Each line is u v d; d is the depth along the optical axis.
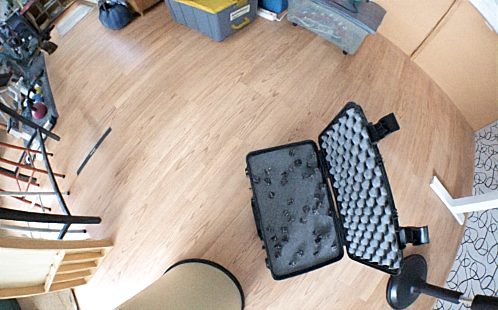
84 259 0.535
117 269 0.664
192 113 0.916
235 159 0.842
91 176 0.809
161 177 0.815
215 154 0.849
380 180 0.397
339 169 0.594
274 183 0.681
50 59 1.224
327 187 0.663
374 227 0.430
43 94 1.027
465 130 0.916
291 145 0.714
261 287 0.666
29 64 1.163
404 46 1.101
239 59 1.029
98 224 0.730
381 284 0.634
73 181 0.796
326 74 1.002
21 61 0.944
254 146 0.861
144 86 0.981
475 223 0.582
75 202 0.758
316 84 0.975
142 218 0.753
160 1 1.341
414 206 0.753
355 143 0.476
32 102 0.817
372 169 0.428
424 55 0.982
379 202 0.390
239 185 0.806
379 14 0.770
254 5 0.952
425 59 1.000
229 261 0.704
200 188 0.801
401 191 0.783
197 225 0.751
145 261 0.689
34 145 0.805
